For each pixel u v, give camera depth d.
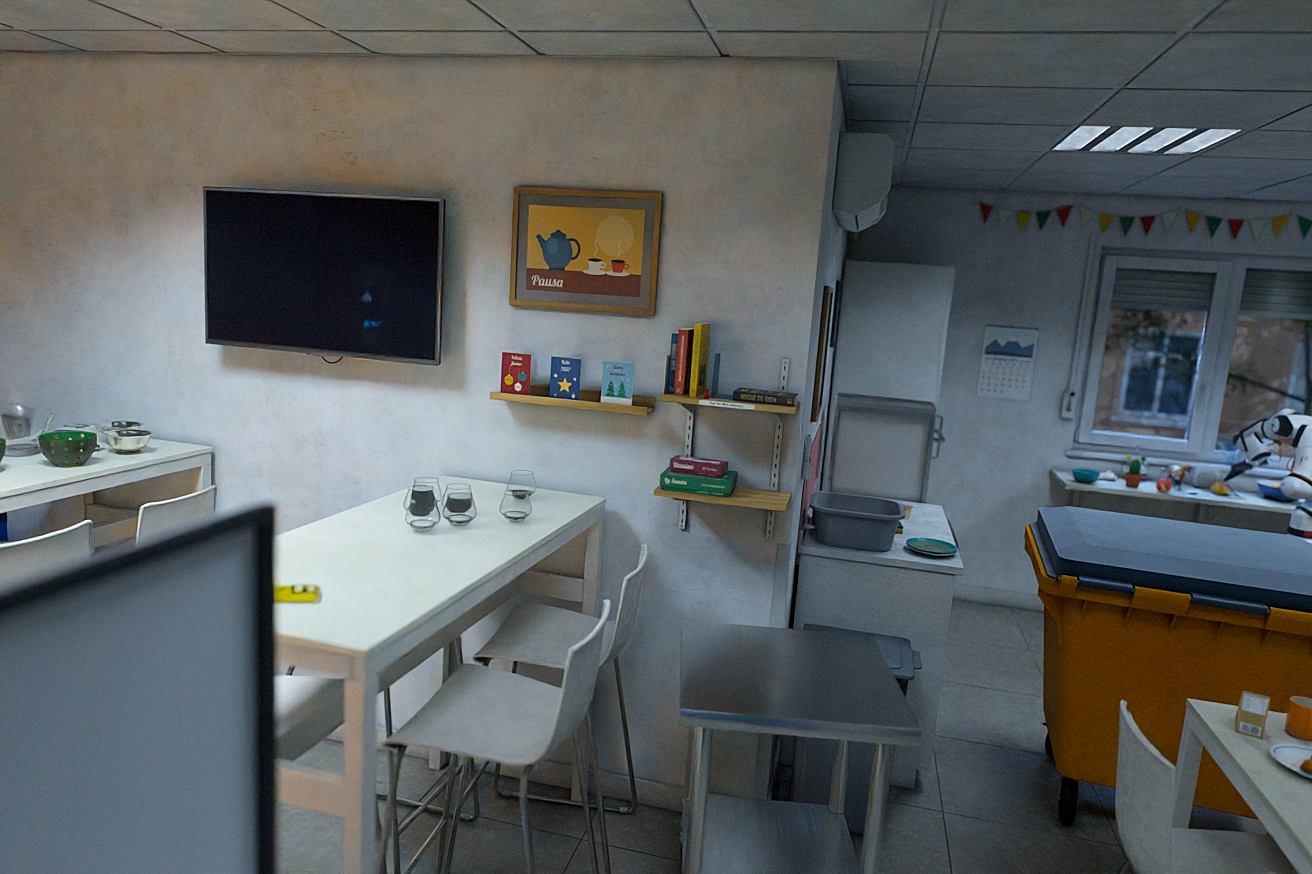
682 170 2.804
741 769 3.047
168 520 2.989
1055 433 5.330
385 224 2.960
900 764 3.361
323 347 3.084
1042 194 5.160
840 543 3.335
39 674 0.817
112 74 3.253
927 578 3.236
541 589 3.051
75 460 2.877
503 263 2.993
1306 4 1.941
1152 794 2.125
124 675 0.916
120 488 3.515
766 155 2.735
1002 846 3.043
